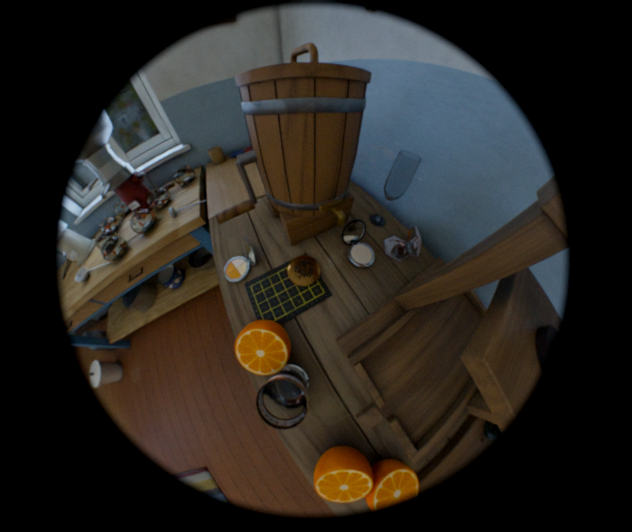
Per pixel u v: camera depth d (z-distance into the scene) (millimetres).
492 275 75
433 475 97
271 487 412
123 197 373
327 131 153
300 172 202
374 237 391
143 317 756
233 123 605
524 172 110
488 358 53
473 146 169
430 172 282
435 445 101
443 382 148
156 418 545
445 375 153
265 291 314
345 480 97
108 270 334
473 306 202
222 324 981
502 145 123
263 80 100
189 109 429
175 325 945
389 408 140
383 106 278
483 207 206
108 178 281
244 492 367
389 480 93
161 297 846
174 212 444
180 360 814
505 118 95
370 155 419
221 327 969
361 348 178
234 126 621
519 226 51
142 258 400
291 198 255
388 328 186
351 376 232
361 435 174
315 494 393
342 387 223
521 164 109
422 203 346
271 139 163
